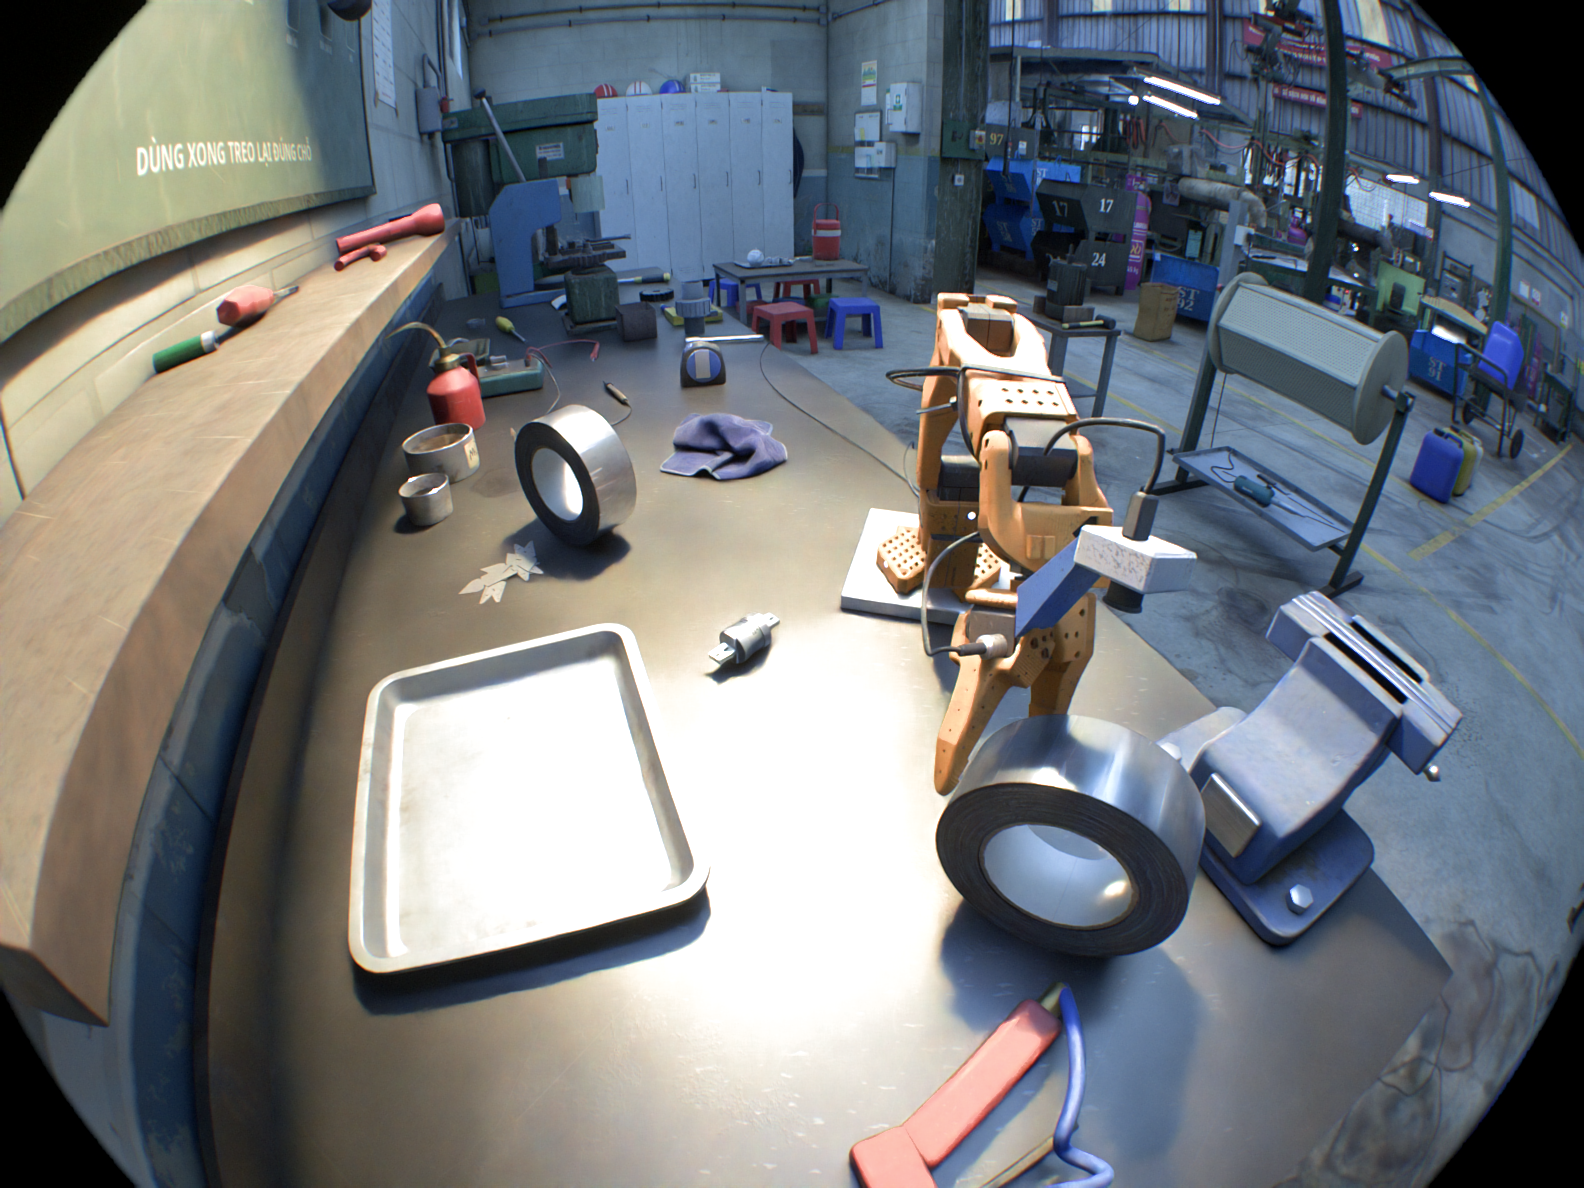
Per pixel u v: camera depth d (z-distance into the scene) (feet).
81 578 0.402
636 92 15.689
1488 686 5.225
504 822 1.328
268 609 1.589
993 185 21.986
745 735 1.542
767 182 18.235
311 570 1.814
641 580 2.040
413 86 5.017
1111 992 1.011
